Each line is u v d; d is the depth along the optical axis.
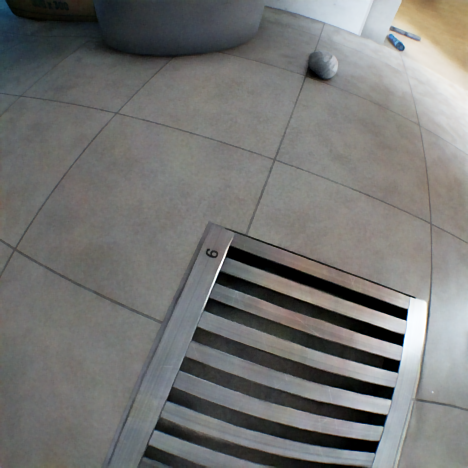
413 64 0.525
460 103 0.478
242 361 0.214
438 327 0.240
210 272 0.245
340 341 0.227
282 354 0.219
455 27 0.840
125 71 0.375
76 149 0.298
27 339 0.202
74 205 0.265
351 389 0.251
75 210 0.263
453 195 0.328
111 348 0.210
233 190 0.289
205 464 0.173
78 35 0.444
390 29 0.635
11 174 0.276
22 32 0.461
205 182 0.291
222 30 0.377
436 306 0.251
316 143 0.334
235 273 0.246
